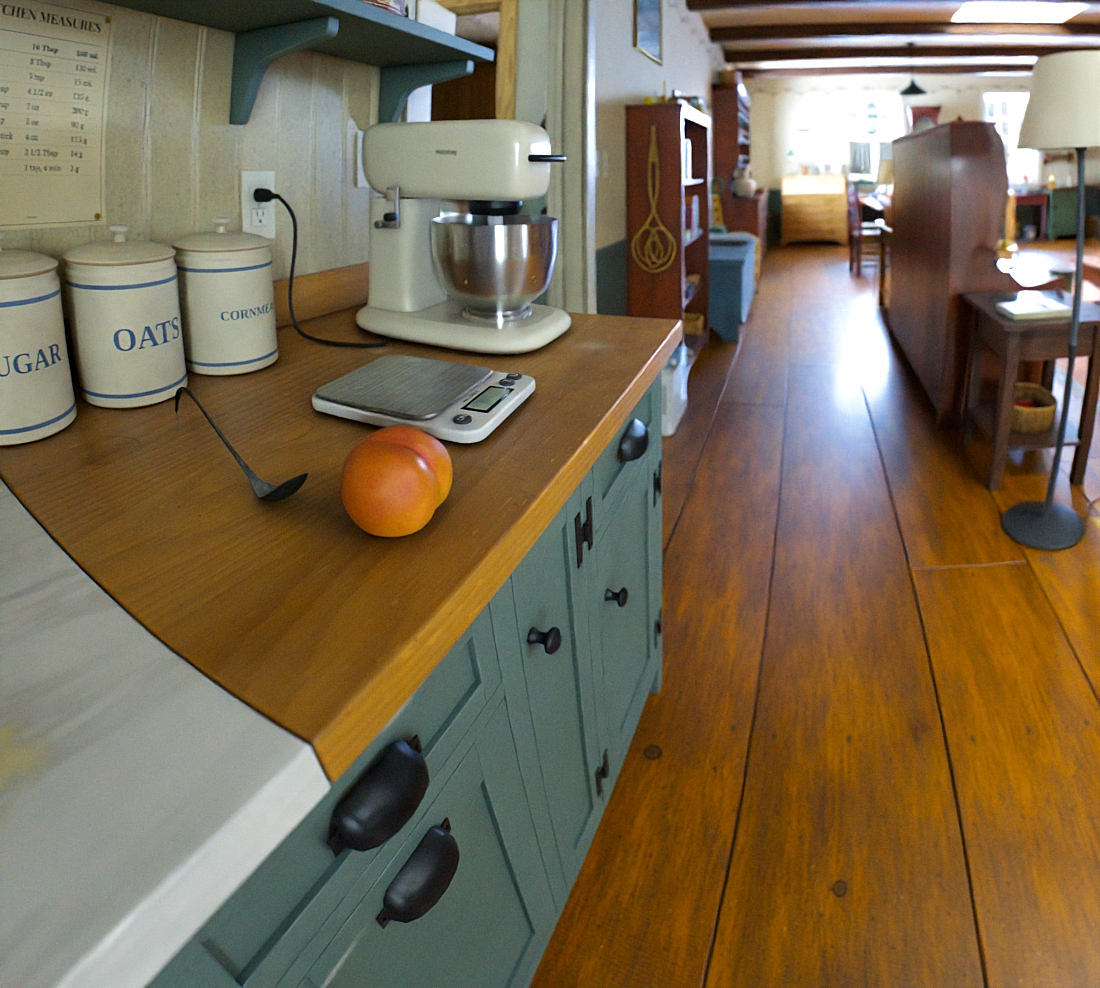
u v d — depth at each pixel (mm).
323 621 238
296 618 234
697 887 448
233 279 599
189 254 576
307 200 916
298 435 469
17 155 424
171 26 643
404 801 197
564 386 669
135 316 457
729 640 1093
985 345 2128
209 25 697
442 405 534
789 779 670
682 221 2775
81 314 421
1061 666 802
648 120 2833
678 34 4226
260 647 203
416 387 576
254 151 802
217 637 198
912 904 360
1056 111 1336
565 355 790
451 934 196
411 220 873
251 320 616
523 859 324
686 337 3300
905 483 1775
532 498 411
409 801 200
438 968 164
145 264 477
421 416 505
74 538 227
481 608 310
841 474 1893
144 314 467
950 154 2209
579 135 2271
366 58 1016
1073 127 1286
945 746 681
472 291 790
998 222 2143
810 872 458
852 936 326
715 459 2077
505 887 288
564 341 858
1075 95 1302
